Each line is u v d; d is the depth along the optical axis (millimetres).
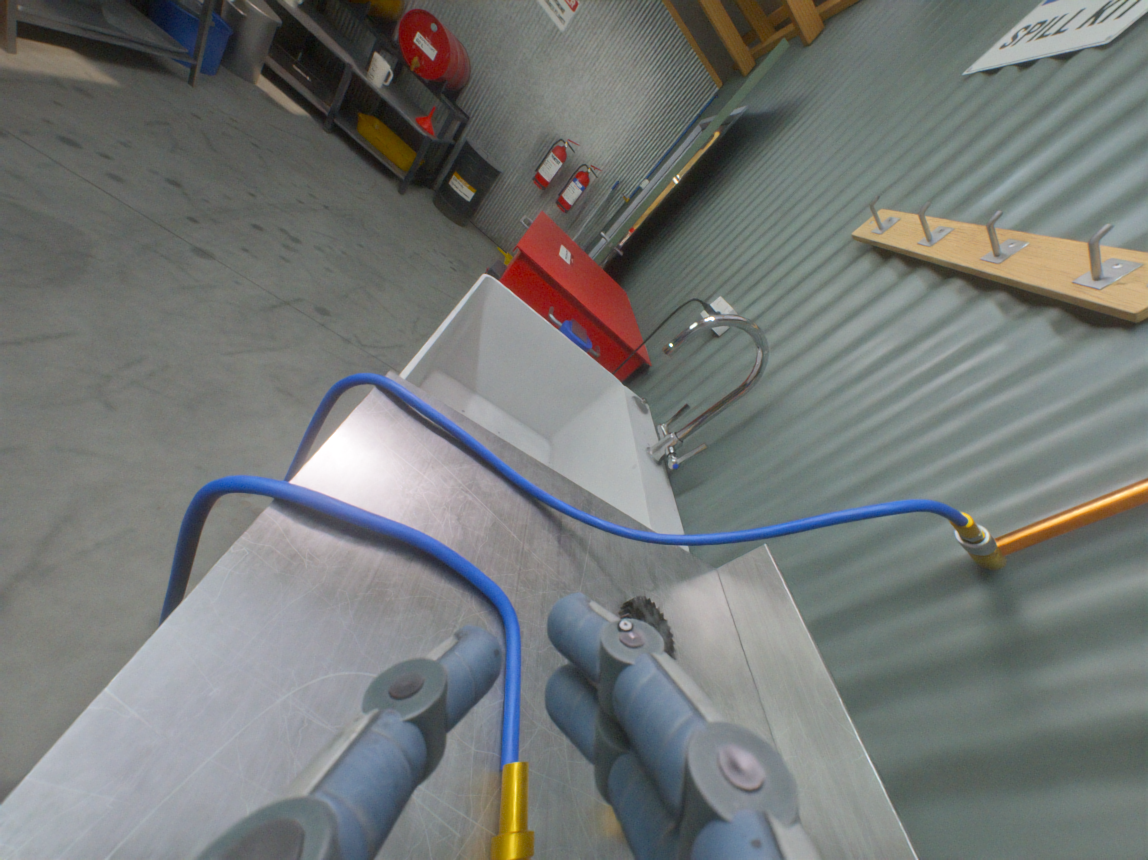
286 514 242
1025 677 354
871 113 1109
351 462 295
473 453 399
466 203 3298
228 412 1072
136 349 1011
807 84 1638
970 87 849
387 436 335
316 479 268
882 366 627
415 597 265
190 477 919
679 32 2951
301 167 2176
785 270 1009
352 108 3083
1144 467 362
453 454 378
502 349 978
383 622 241
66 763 140
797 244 1036
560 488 469
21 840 126
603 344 1199
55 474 769
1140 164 506
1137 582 328
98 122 1386
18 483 728
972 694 372
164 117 1645
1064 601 353
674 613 471
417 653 244
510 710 253
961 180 714
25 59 1338
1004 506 430
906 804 365
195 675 174
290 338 1379
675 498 836
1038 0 828
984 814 330
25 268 952
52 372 864
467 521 338
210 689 175
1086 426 405
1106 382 422
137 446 886
